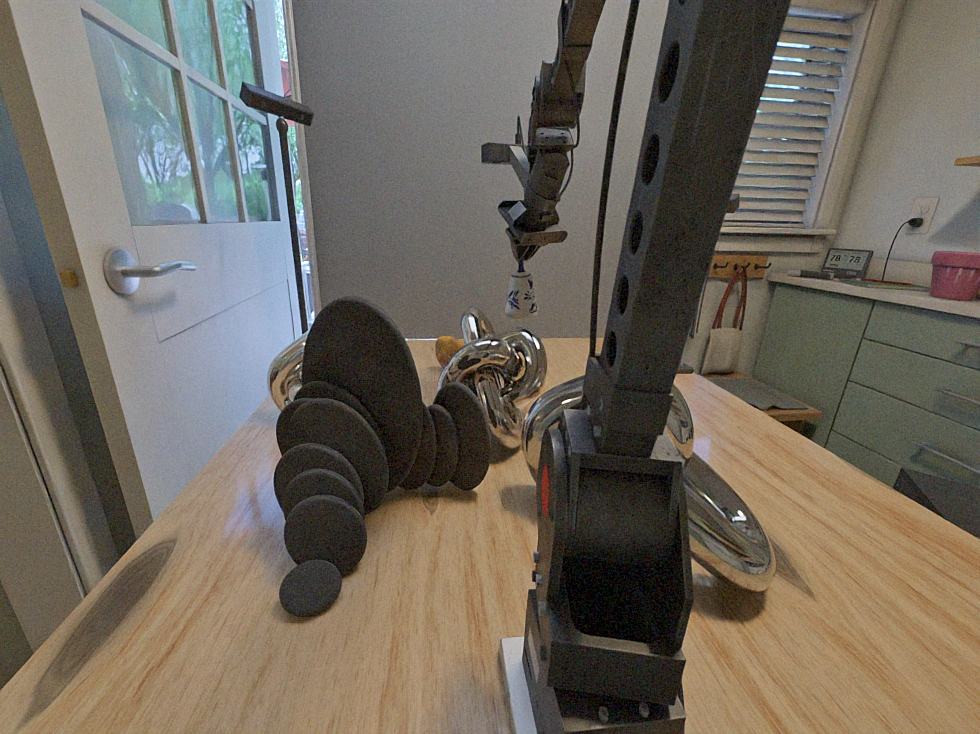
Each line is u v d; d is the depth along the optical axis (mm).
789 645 333
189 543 420
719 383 1717
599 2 339
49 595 642
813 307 1550
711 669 314
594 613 253
